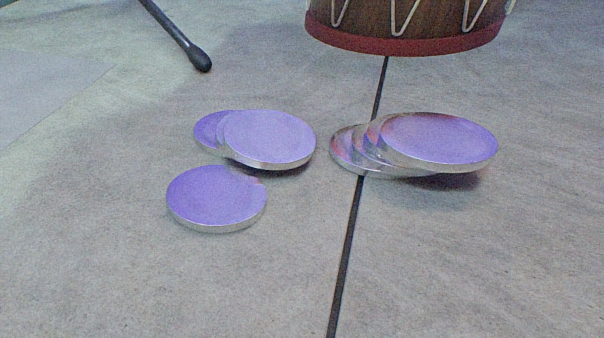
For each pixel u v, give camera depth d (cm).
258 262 38.0
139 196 45.9
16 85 68.6
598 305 33.9
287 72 68.4
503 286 35.2
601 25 73.3
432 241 39.2
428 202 43.2
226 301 34.9
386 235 40.0
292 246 39.3
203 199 43.4
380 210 42.6
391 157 44.7
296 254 38.6
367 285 35.7
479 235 39.6
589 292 34.7
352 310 33.9
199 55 68.4
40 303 35.7
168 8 96.9
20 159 52.4
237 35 82.1
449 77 63.9
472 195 43.8
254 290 35.7
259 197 43.2
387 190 44.9
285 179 47.1
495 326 32.5
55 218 43.8
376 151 46.0
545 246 38.3
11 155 53.1
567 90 58.8
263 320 33.4
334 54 72.8
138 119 59.0
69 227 42.6
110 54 77.5
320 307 34.2
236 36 81.7
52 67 73.7
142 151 52.8
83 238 41.3
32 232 42.3
